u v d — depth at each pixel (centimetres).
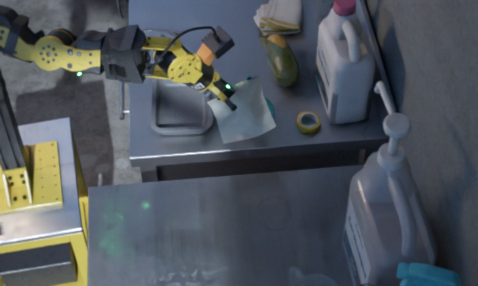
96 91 293.5
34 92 293.7
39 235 198.1
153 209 155.3
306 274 145.9
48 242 201.0
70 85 295.6
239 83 162.5
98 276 146.1
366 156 171.1
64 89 294.4
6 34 143.1
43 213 202.2
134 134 167.0
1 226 199.7
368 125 167.7
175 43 142.5
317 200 156.1
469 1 112.8
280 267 146.9
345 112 164.7
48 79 297.7
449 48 124.8
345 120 166.5
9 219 201.1
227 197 156.8
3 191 205.3
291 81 170.5
